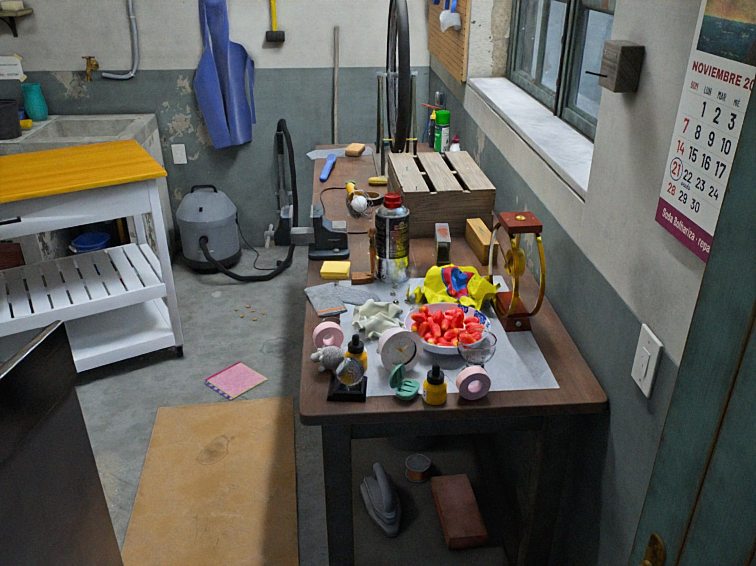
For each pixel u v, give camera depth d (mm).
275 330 3264
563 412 1349
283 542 2101
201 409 2701
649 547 838
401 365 1363
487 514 1953
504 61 2659
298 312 3423
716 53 926
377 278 1825
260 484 2326
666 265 1103
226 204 3729
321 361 1410
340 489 1489
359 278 1798
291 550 2073
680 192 1035
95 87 3638
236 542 2101
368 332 1554
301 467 2410
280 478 2352
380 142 2607
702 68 962
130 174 2578
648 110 1148
